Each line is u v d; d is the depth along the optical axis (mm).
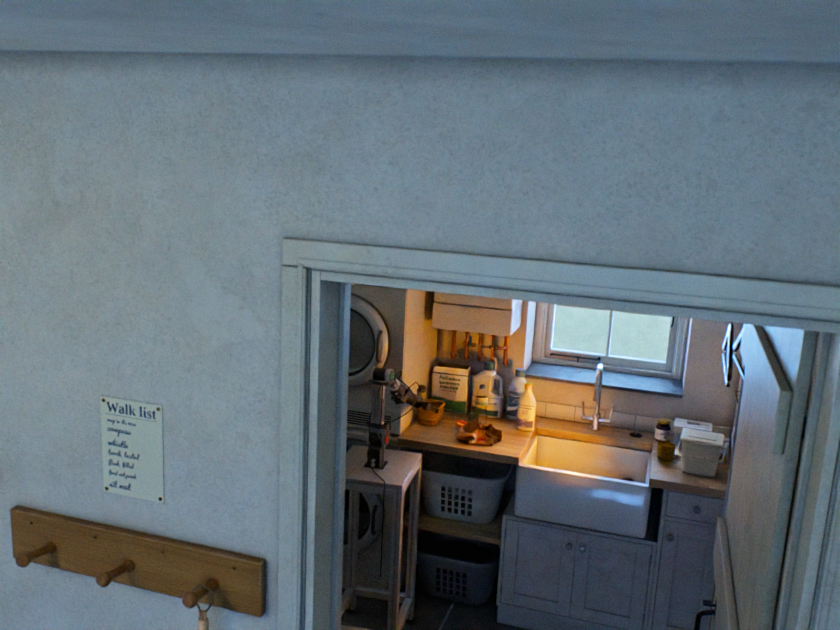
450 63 1324
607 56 1200
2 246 1677
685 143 1237
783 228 1218
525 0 781
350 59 1374
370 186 1406
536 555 3798
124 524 1717
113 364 1647
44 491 1769
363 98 1380
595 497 3612
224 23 1043
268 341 1527
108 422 1677
